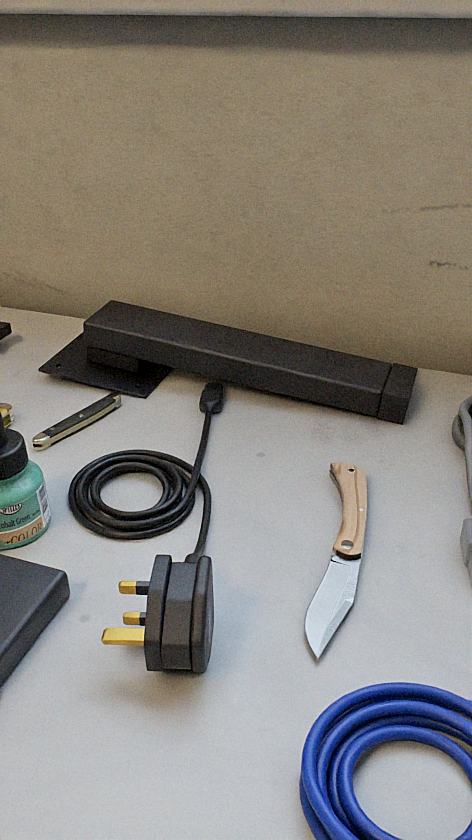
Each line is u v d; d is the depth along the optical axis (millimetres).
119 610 411
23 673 375
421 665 377
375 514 480
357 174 604
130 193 682
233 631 397
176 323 631
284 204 637
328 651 385
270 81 590
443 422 574
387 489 502
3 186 724
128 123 648
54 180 702
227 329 630
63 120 668
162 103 629
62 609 412
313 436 559
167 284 717
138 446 550
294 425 573
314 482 510
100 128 659
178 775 327
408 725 339
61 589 407
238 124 616
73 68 640
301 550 451
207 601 358
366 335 673
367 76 565
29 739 343
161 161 656
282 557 446
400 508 485
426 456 535
